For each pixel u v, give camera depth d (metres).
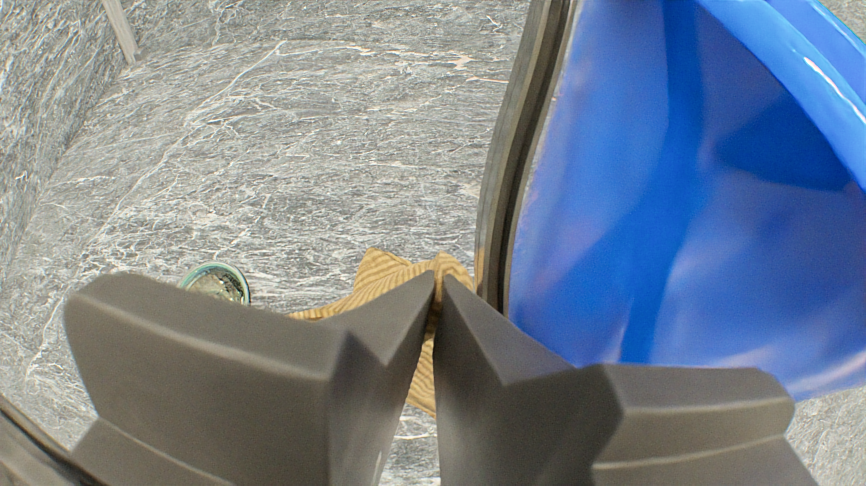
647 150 0.093
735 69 0.054
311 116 0.371
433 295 0.097
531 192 0.210
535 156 0.363
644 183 0.099
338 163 0.345
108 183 0.324
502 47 0.419
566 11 0.076
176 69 0.414
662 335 0.117
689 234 0.088
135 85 0.402
